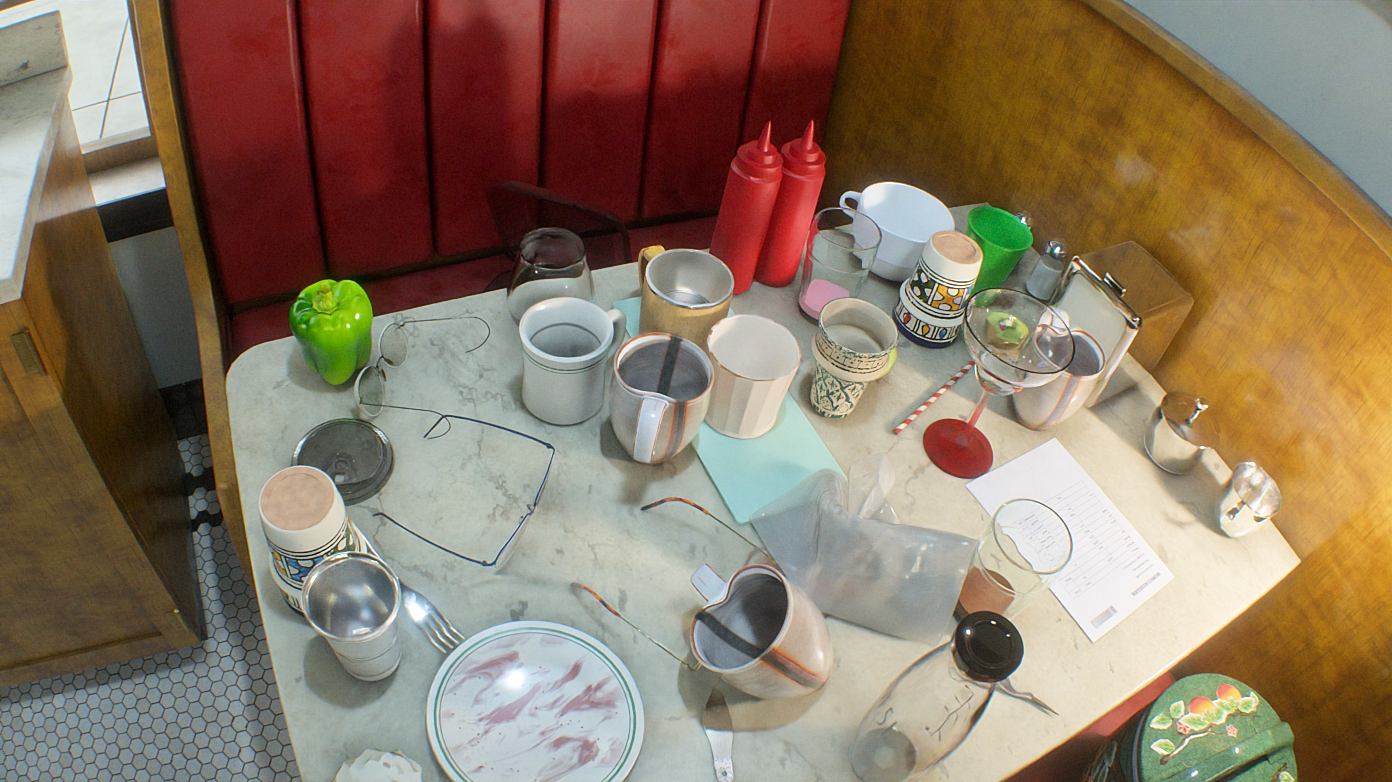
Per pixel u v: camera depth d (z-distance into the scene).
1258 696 0.825
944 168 1.320
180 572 1.259
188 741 1.229
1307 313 0.804
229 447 1.058
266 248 1.223
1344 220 0.733
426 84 1.203
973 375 0.985
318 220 1.250
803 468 0.853
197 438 1.652
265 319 1.278
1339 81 0.705
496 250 1.554
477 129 1.265
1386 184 0.686
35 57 0.917
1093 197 1.064
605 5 1.219
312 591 0.592
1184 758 0.759
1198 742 0.770
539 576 0.738
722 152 1.499
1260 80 0.800
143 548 1.066
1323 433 0.809
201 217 1.158
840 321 0.884
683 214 1.691
